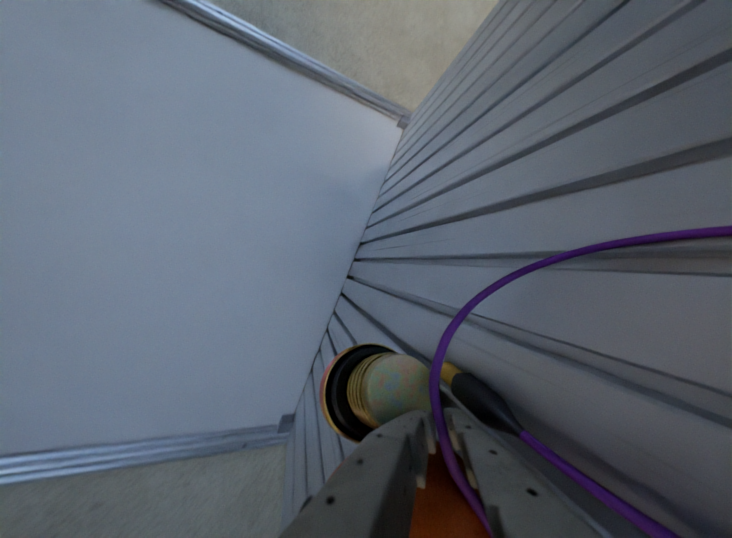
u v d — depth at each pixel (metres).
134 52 0.236
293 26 0.388
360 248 0.315
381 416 0.064
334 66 0.414
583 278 0.060
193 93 0.256
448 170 0.159
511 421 0.055
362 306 0.210
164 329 0.235
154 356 0.231
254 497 0.294
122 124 0.229
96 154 0.220
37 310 0.200
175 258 0.242
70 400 0.205
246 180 0.274
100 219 0.219
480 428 0.050
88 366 0.211
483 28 0.213
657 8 0.070
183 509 0.264
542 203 0.080
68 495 0.228
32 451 0.195
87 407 0.210
